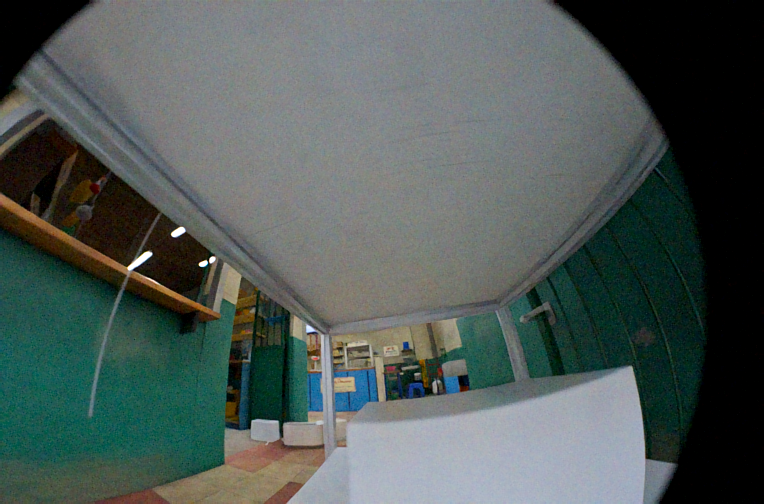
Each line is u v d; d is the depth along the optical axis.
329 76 0.140
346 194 0.301
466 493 0.111
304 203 0.317
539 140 0.155
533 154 0.178
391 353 6.323
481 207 0.301
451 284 0.605
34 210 0.612
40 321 0.323
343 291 0.640
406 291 0.651
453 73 0.118
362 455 0.155
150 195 0.212
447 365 3.333
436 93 0.144
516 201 0.270
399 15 0.075
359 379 3.655
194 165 0.223
